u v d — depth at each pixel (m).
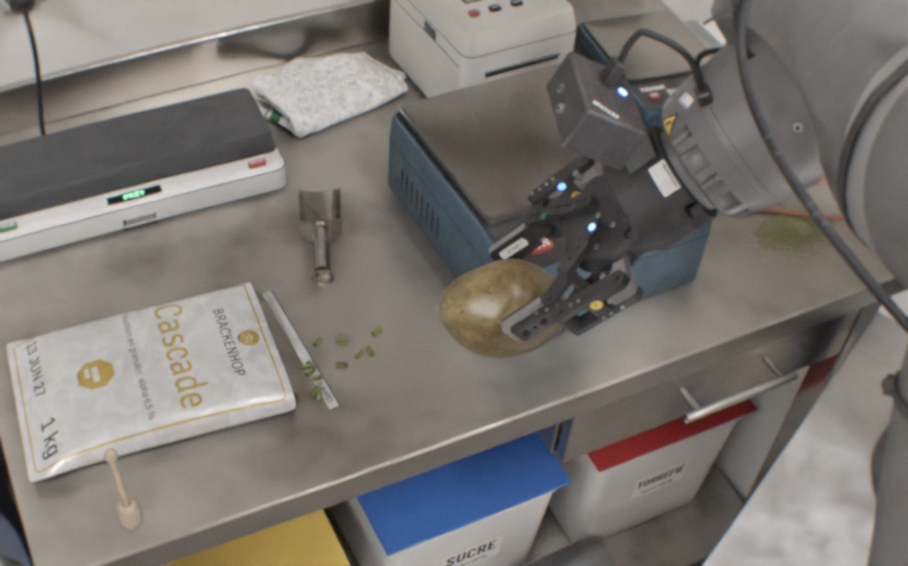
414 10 1.389
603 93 0.676
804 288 1.246
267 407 1.076
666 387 1.257
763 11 0.593
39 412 1.062
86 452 1.030
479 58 1.318
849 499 1.131
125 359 1.090
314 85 1.411
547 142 1.208
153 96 1.442
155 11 1.376
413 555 1.496
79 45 1.362
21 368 1.104
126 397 1.061
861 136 0.490
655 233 0.726
